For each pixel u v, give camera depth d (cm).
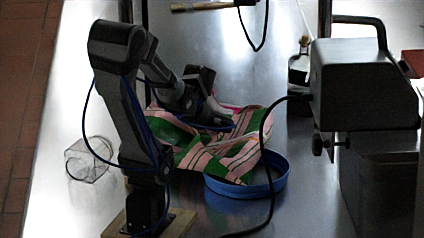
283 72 279.7
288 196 220.2
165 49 295.2
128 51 181.4
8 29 554.5
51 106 261.6
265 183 224.3
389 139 196.6
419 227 50.0
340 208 215.5
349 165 209.8
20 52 525.1
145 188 202.1
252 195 218.6
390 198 197.8
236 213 214.1
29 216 213.7
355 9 323.7
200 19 316.9
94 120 254.1
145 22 237.8
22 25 559.8
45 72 501.8
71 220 212.2
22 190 398.9
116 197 220.4
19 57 519.2
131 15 235.6
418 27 309.2
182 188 223.6
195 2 330.8
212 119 220.7
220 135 230.2
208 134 227.5
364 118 199.5
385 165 194.7
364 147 193.7
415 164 195.0
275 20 315.6
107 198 220.1
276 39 301.5
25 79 494.5
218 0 332.4
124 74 182.3
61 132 248.4
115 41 182.3
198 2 330.8
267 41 300.1
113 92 185.3
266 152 232.4
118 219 209.7
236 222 210.9
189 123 214.6
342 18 197.4
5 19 568.3
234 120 241.7
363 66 195.2
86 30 309.3
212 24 312.9
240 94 267.1
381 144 194.8
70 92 269.2
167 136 232.0
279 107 259.9
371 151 192.3
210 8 325.7
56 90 270.4
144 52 185.8
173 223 208.1
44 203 218.4
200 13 321.7
